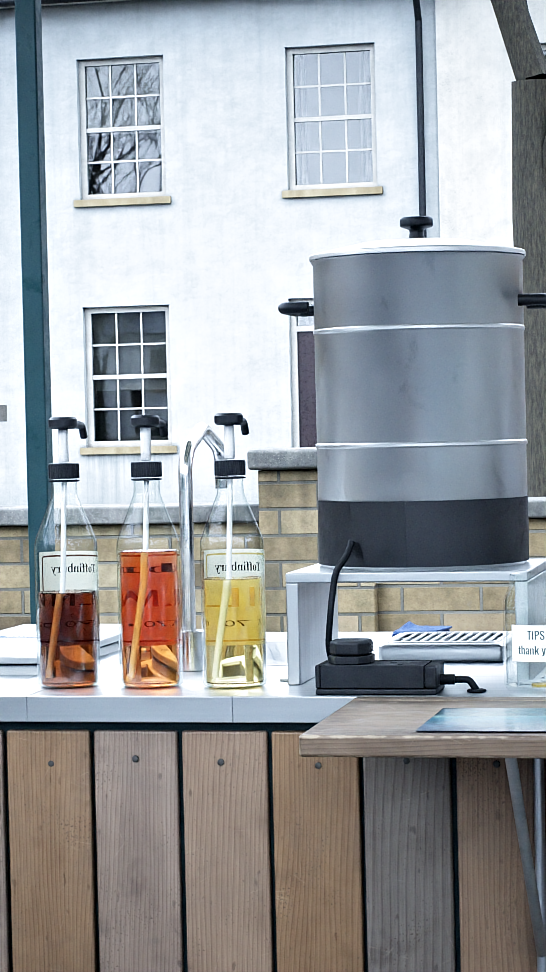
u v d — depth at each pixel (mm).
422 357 2748
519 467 2818
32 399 3516
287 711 2663
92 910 2728
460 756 2310
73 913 2732
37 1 3509
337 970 2668
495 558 2779
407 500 2754
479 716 2442
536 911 2542
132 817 2715
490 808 2627
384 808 2651
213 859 2696
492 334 2775
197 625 6932
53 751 2732
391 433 2757
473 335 2760
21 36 3504
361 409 2774
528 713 2458
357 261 2770
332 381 2807
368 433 2769
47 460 3517
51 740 2732
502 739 2301
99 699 2710
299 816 2672
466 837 2633
